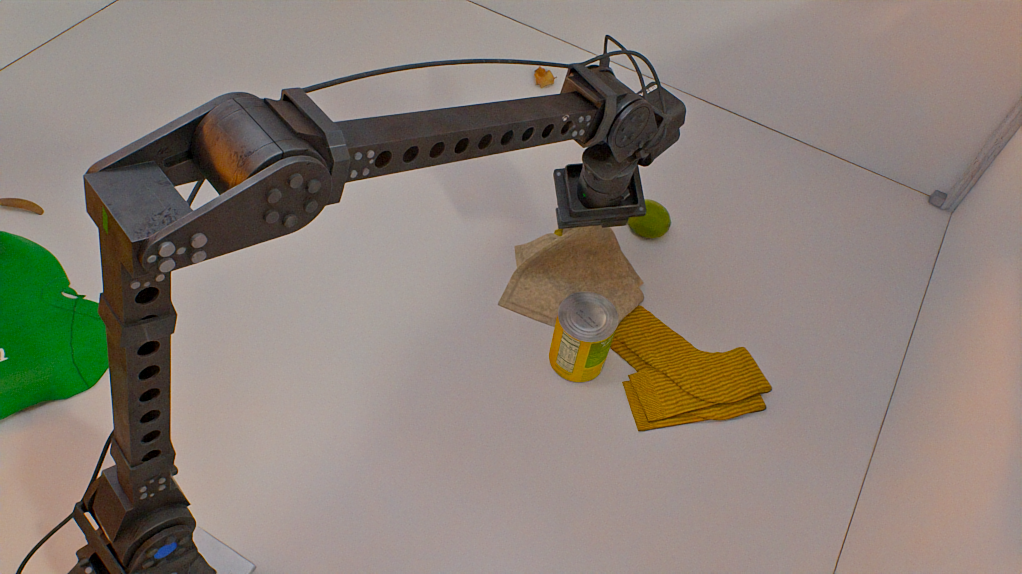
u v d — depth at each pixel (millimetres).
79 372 978
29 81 1293
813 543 935
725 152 1329
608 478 962
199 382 994
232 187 500
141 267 480
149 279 516
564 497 943
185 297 1068
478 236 1175
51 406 959
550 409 1012
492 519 920
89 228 1124
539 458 970
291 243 1138
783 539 935
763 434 1016
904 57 1173
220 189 513
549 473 960
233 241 509
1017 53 1090
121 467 651
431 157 633
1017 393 668
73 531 873
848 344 1112
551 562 896
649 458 983
